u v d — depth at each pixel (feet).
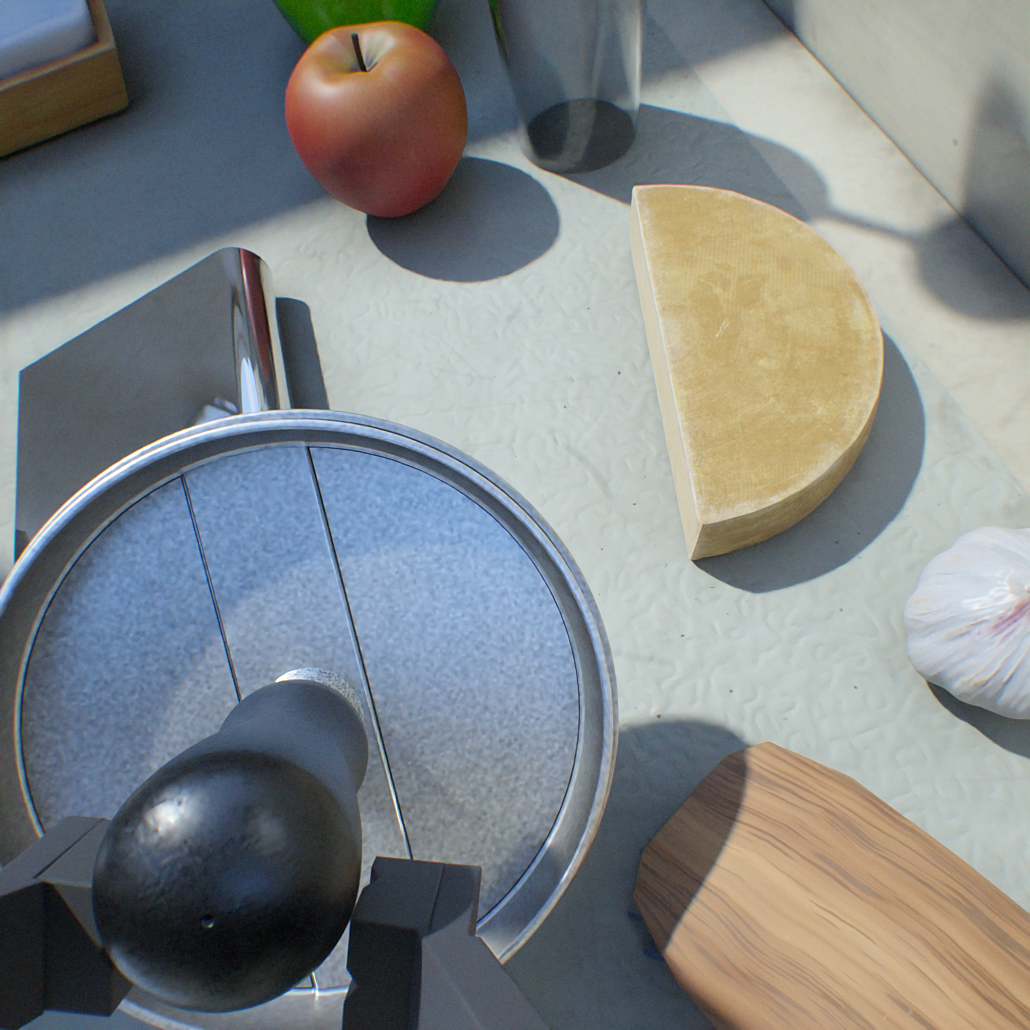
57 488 0.974
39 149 1.315
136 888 0.269
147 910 0.267
